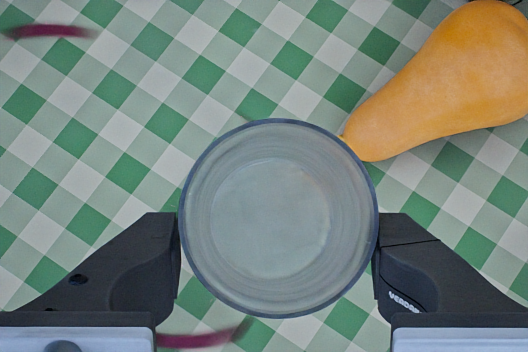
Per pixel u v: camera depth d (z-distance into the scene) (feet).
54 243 2.248
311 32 2.399
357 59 2.383
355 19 2.411
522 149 2.332
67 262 2.237
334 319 2.217
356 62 2.381
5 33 2.381
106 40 2.382
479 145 2.332
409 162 2.318
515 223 2.284
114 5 2.406
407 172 2.311
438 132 2.241
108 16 2.398
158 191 2.286
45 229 2.256
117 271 1.074
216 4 2.413
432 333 0.940
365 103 2.258
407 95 2.213
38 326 0.948
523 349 0.939
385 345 2.204
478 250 2.266
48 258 2.239
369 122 2.231
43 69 2.359
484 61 2.159
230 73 2.366
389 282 1.111
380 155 2.253
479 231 2.277
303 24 2.404
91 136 2.317
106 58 2.369
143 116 2.333
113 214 2.269
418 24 2.411
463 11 2.214
